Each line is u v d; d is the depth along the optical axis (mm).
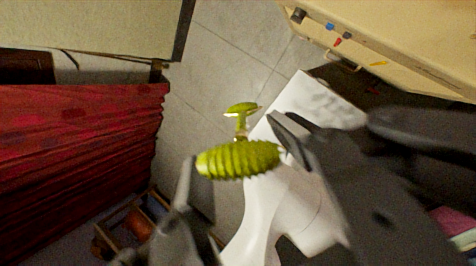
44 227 1223
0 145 708
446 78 287
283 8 443
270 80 939
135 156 1575
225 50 1008
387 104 728
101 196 1546
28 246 1154
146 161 1785
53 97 750
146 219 1731
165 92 1324
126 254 53
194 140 1426
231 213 1522
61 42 631
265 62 919
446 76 279
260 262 244
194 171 81
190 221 59
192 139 1434
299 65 843
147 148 1628
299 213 247
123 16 744
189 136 1439
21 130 764
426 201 479
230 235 1649
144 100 1249
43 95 720
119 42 797
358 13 288
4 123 676
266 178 265
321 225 243
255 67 955
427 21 254
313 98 520
